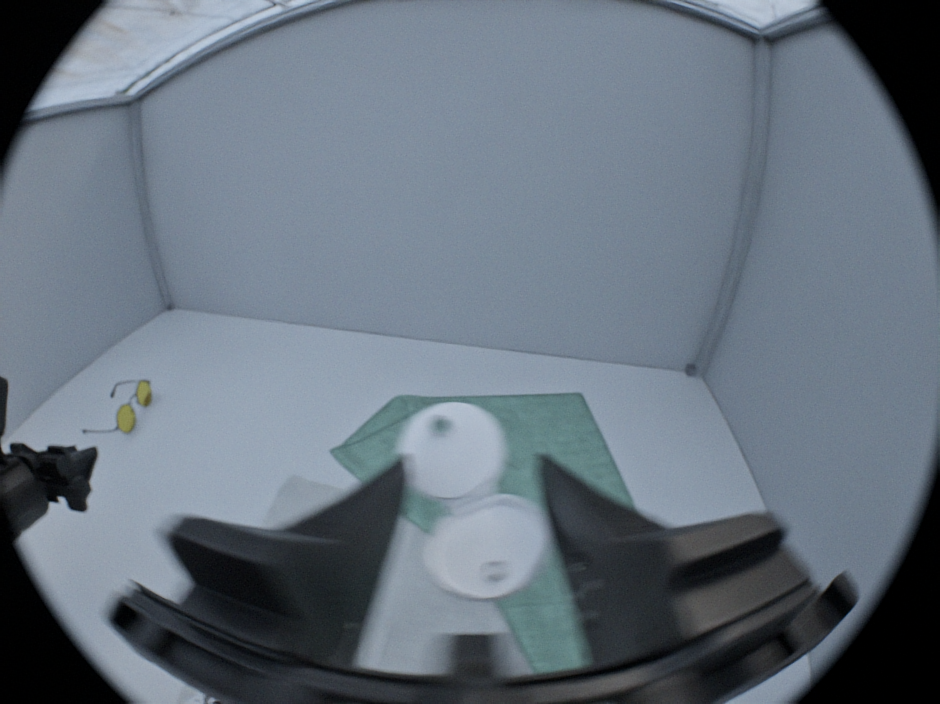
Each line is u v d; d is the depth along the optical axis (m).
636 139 0.407
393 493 0.097
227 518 0.298
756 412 0.373
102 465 0.302
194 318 0.726
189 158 0.540
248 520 0.302
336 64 0.419
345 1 0.349
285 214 0.577
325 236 0.587
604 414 0.481
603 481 0.373
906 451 0.103
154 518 0.266
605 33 0.331
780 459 0.297
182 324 0.697
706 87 0.330
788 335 0.319
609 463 0.397
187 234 0.644
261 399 0.484
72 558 0.165
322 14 0.368
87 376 0.472
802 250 0.286
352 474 0.380
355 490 0.088
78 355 0.477
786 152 0.286
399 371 0.567
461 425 0.131
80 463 0.164
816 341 0.261
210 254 0.660
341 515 0.074
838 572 0.136
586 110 0.403
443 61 0.401
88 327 0.505
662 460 0.395
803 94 0.212
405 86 0.430
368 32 0.385
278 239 0.608
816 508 0.206
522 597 0.244
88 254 0.475
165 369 0.529
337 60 0.415
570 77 0.382
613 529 0.065
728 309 0.479
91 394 0.426
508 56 0.382
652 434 0.439
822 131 0.201
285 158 0.519
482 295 0.589
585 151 0.436
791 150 0.274
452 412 0.134
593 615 0.063
